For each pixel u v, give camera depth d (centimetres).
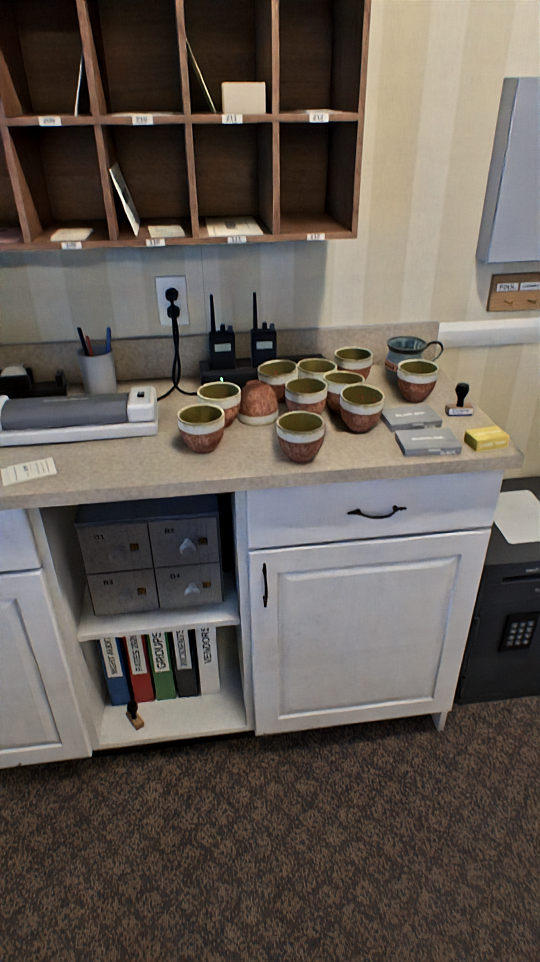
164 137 123.2
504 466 116.6
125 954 124.1
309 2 115.0
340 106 116.2
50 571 121.1
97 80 101.0
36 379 144.3
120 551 127.3
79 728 143.4
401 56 122.1
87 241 109.9
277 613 132.8
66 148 121.9
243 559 126.3
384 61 122.2
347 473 112.4
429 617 140.1
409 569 131.4
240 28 115.6
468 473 120.0
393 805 149.7
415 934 126.7
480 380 163.1
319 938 126.2
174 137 123.4
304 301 145.4
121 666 152.9
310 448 110.5
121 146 123.0
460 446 115.2
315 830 144.7
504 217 134.9
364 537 125.0
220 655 174.4
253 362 141.0
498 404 167.8
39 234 115.3
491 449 117.6
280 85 121.3
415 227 139.9
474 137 131.7
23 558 116.0
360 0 99.0
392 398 137.6
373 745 163.5
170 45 115.5
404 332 150.8
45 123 99.7
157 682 157.7
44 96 116.9
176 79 118.4
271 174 110.1
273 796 151.8
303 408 124.0
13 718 138.6
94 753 160.5
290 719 152.4
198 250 136.1
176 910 130.8
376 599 134.7
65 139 121.0
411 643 143.9
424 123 129.0
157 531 129.3
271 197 112.3
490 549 151.6
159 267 136.8
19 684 133.3
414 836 143.4
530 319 155.4
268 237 113.8
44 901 132.4
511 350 159.7
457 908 130.7
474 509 125.0
